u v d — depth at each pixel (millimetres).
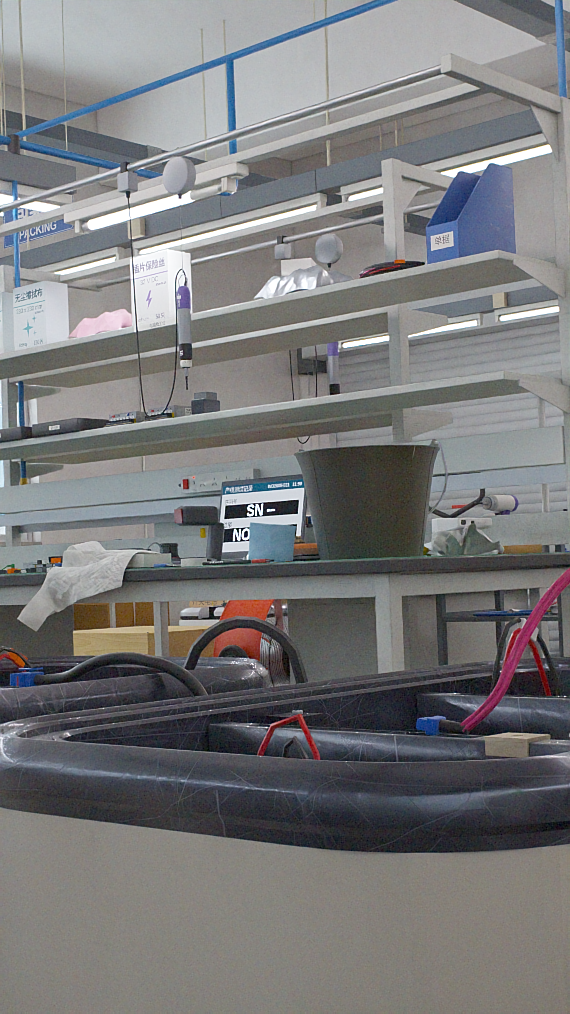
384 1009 590
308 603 4304
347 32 9758
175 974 656
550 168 11345
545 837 589
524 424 11433
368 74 9636
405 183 4088
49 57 10317
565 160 3538
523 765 592
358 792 592
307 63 9995
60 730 854
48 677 1266
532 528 3608
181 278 4176
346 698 1016
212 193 3978
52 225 7832
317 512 3173
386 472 3097
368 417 4097
